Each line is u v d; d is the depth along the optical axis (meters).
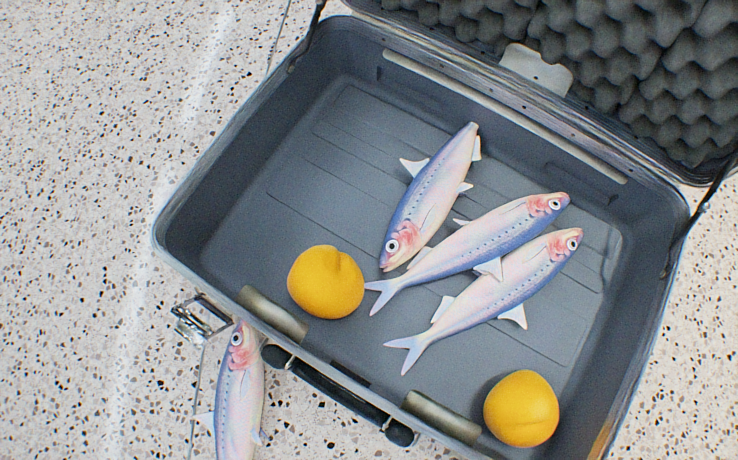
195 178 0.371
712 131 0.304
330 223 0.458
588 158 0.394
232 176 0.429
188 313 0.316
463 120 0.474
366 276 0.442
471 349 0.417
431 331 0.413
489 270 0.407
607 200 0.449
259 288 0.438
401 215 0.422
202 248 0.443
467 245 0.415
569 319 0.423
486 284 0.409
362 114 0.503
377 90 0.512
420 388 0.405
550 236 0.415
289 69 0.410
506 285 0.405
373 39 0.433
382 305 0.418
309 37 0.392
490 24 0.364
